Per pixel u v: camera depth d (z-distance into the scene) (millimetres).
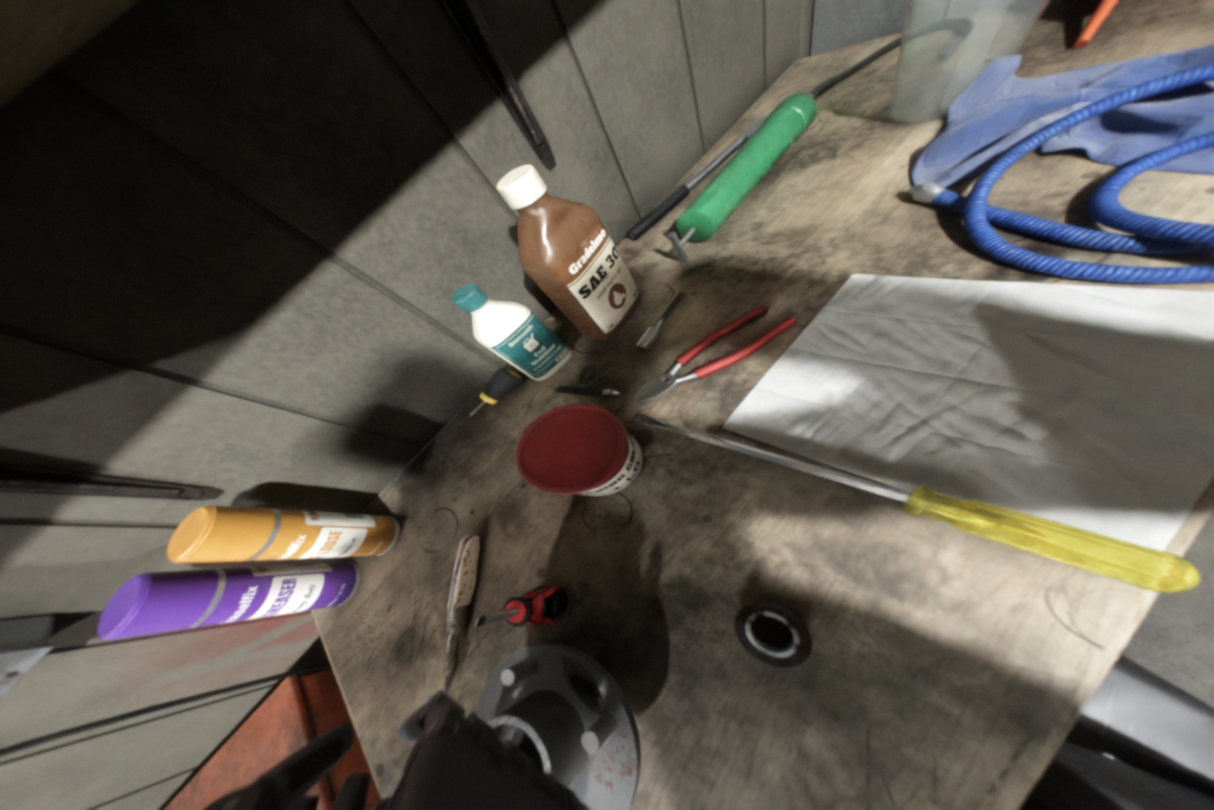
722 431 339
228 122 257
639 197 555
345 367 400
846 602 241
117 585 365
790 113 461
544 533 368
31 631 320
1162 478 208
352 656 395
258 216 292
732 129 595
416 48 301
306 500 454
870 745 206
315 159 297
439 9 298
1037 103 329
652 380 392
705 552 294
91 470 307
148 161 244
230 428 358
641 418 375
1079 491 219
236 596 341
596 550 335
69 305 254
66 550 324
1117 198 280
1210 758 407
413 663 358
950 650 211
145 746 490
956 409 267
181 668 463
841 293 357
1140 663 657
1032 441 240
